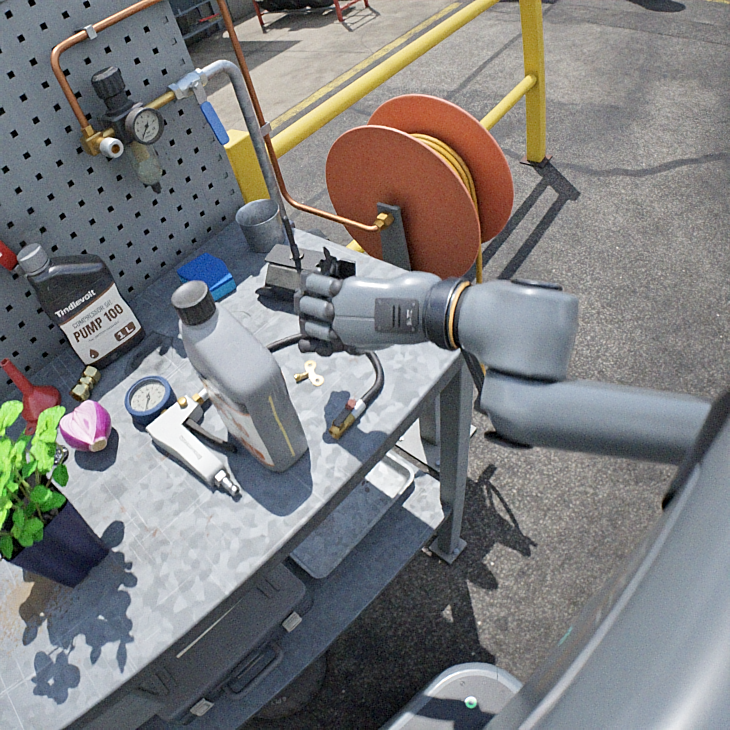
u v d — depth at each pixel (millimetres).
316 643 838
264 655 854
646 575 98
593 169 1895
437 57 3319
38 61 696
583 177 1886
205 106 776
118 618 490
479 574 1038
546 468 1153
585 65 2551
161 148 858
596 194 1785
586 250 1611
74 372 831
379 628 1041
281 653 808
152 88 810
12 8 649
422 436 1361
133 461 650
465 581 1040
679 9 2678
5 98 689
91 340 773
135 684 446
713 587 73
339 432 559
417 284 436
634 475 1021
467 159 817
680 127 1844
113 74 692
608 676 77
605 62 2497
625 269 1476
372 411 576
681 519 101
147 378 716
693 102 1926
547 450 1186
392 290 446
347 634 1059
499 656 879
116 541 566
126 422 707
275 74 4140
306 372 649
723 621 65
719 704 53
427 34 1357
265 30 5422
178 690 772
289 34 4970
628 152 1878
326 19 4977
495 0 1482
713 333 1158
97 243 851
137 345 825
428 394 570
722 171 1554
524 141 2229
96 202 825
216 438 608
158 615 480
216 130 789
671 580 84
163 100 762
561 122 2228
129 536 566
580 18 3060
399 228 860
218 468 573
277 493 544
